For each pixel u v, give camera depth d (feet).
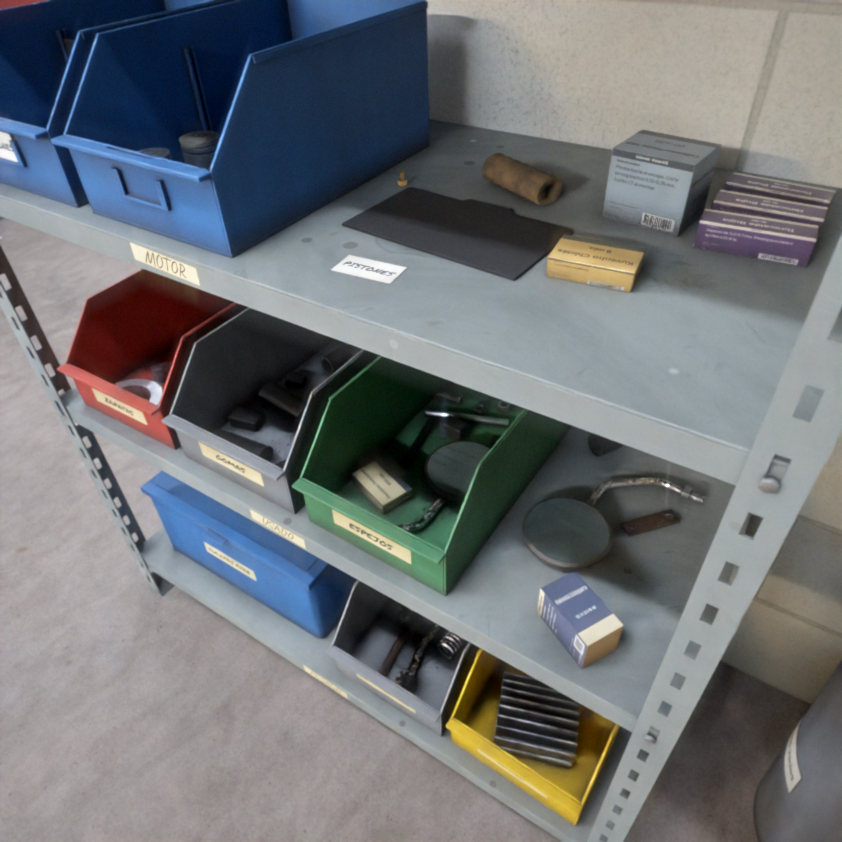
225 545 3.556
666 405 1.354
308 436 2.555
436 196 2.180
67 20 2.589
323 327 1.752
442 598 2.348
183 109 2.331
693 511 2.614
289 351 3.299
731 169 2.318
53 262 7.992
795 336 1.525
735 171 2.285
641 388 1.399
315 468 2.522
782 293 1.669
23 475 5.218
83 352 3.139
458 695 3.192
